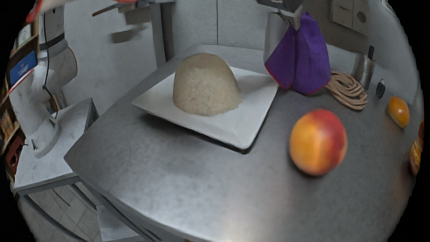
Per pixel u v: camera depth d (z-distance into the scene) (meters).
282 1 0.176
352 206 0.136
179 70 0.255
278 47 0.274
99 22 0.571
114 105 0.306
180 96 0.265
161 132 0.247
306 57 0.265
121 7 0.472
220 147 0.224
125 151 0.218
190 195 0.173
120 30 0.574
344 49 0.429
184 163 0.205
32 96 0.238
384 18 0.252
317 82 0.286
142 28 0.546
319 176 0.179
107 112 0.289
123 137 0.239
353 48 0.409
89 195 1.019
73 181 0.285
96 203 0.979
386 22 0.255
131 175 0.189
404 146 0.182
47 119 0.309
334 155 0.141
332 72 0.395
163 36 0.633
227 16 0.520
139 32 0.560
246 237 0.135
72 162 0.195
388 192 0.127
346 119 0.261
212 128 0.233
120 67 0.694
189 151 0.220
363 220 0.115
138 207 0.158
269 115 0.272
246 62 0.446
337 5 0.322
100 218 0.681
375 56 0.372
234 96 0.273
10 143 0.786
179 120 0.238
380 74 0.396
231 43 0.578
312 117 0.161
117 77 0.737
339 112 0.278
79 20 0.586
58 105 1.386
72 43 0.699
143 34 0.561
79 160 0.199
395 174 0.144
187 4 0.528
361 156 0.191
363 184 0.154
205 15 0.539
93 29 0.603
